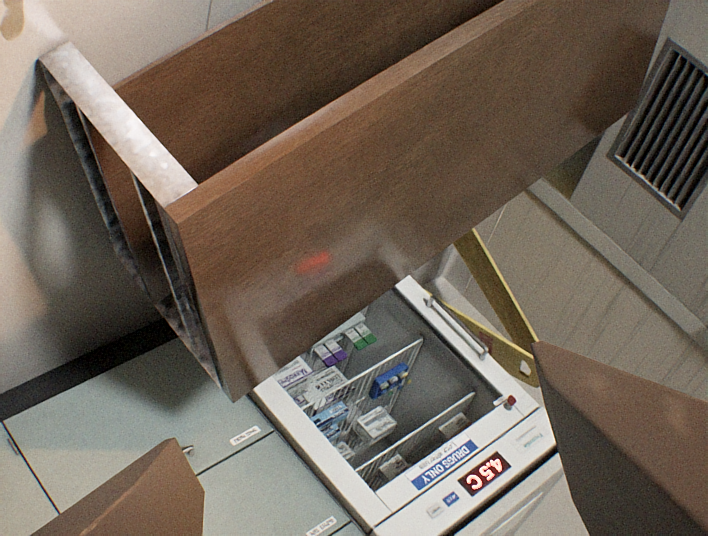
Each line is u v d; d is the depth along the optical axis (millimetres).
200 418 1921
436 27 1783
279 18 1447
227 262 1317
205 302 1352
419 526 1828
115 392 1911
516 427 2068
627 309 2661
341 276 1613
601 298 2727
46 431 1800
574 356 95
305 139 1241
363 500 1844
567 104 1775
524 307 3005
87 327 1966
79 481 1742
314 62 1596
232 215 1241
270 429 1945
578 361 93
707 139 2245
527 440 2048
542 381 99
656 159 2380
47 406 1842
